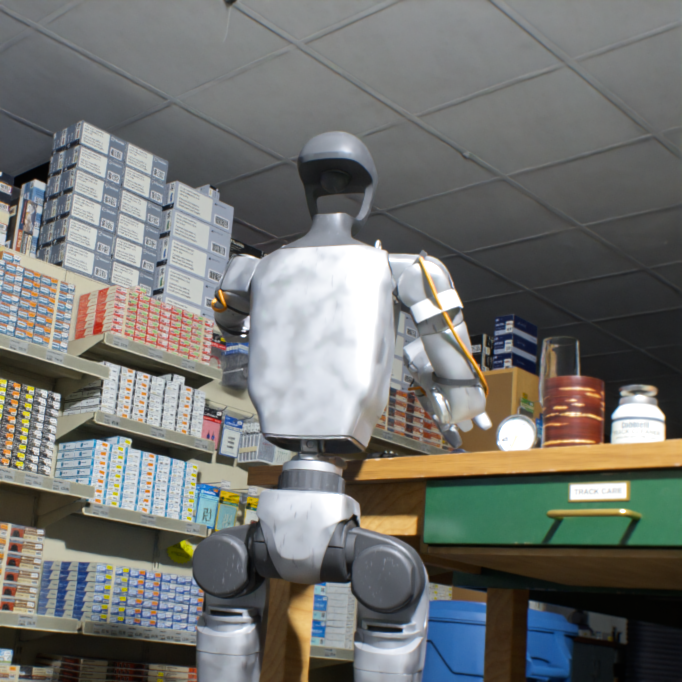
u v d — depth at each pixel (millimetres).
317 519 1435
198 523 3396
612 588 1880
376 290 1482
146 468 3324
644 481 1282
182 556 3642
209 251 3993
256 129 3973
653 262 4824
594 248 4738
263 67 3539
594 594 2492
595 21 3100
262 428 1502
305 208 4642
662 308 5402
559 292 5331
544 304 5528
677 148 3774
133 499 3275
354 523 1484
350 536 1447
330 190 1606
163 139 4135
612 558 1325
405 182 4282
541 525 1370
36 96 3902
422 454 4359
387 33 3271
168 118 3963
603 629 9491
